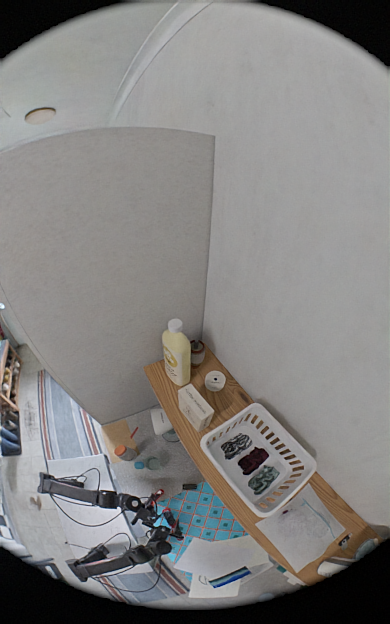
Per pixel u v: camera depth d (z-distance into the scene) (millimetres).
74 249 352
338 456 247
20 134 747
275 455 371
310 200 235
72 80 378
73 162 249
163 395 556
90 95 638
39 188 240
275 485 296
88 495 318
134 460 651
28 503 512
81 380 559
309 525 150
